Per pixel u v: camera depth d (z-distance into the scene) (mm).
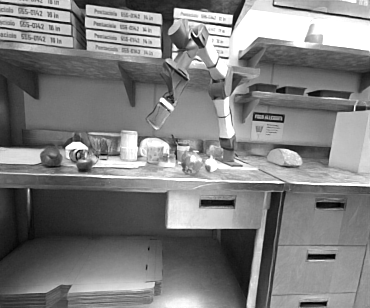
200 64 939
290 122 1516
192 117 1428
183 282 1059
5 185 696
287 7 1382
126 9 891
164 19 1296
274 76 1449
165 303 927
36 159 836
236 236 1242
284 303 851
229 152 978
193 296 975
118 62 924
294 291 847
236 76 1031
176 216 731
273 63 1419
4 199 1285
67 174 651
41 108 1310
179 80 628
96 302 884
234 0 1060
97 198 1442
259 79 1440
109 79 1309
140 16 899
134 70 1047
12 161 771
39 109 1309
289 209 784
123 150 911
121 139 923
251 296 843
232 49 1387
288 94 1163
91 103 1339
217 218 750
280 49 1174
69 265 1024
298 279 840
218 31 977
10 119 1301
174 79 624
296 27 1413
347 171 1064
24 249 1126
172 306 914
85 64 992
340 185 765
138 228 1511
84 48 978
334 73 1496
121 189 743
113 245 1214
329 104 1244
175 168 856
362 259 861
